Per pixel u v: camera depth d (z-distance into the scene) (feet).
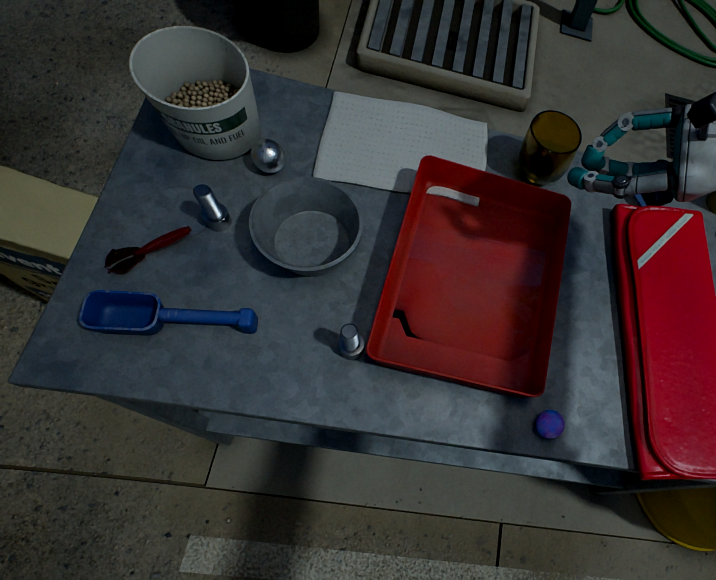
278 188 1.977
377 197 2.245
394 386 1.977
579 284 2.319
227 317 1.829
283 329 1.958
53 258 2.594
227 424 3.139
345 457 3.764
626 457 2.084
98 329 1.733
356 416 1.907
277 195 1.993
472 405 2.019
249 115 2.032
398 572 3.580
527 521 3.891
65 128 4.160
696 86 6.016
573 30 5.844
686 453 2.034
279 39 4.726
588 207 2.481
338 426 1.882
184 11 4.793
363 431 1.898
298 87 2.353
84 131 4.185
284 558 3.457
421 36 5.035
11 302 3.642
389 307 2.048
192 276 1.952
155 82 1.985
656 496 3.868
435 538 3.708
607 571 3.893
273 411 1.849
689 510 3.480
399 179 2.282
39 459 3.360
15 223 2.492
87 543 3.262
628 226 2.357
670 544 4.071
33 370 1.732
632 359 2.172
